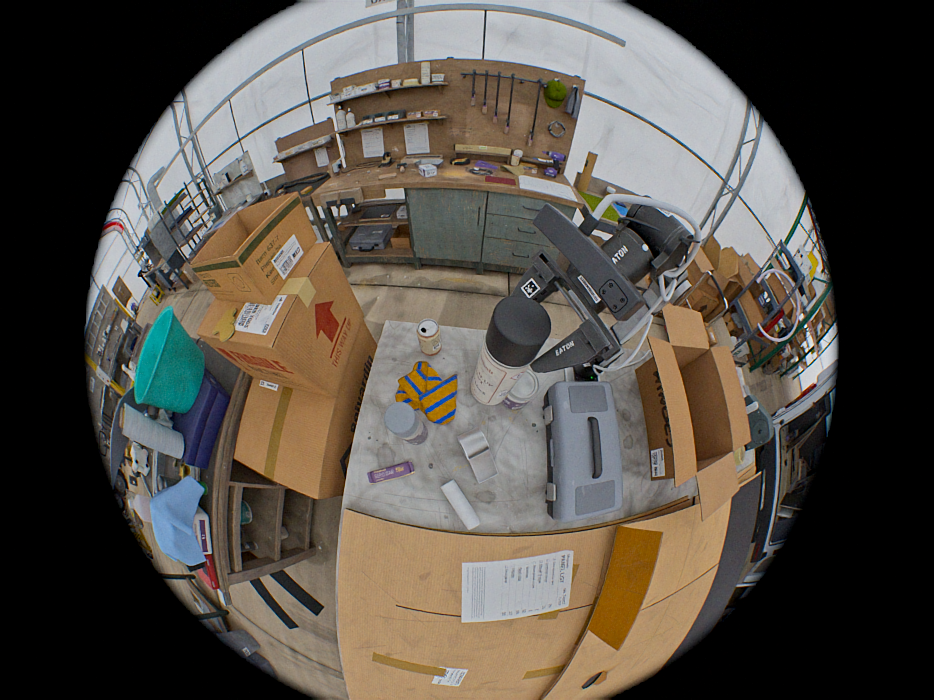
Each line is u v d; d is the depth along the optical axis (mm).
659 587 237
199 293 2117
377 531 437
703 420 514
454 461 560
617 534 373
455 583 375
